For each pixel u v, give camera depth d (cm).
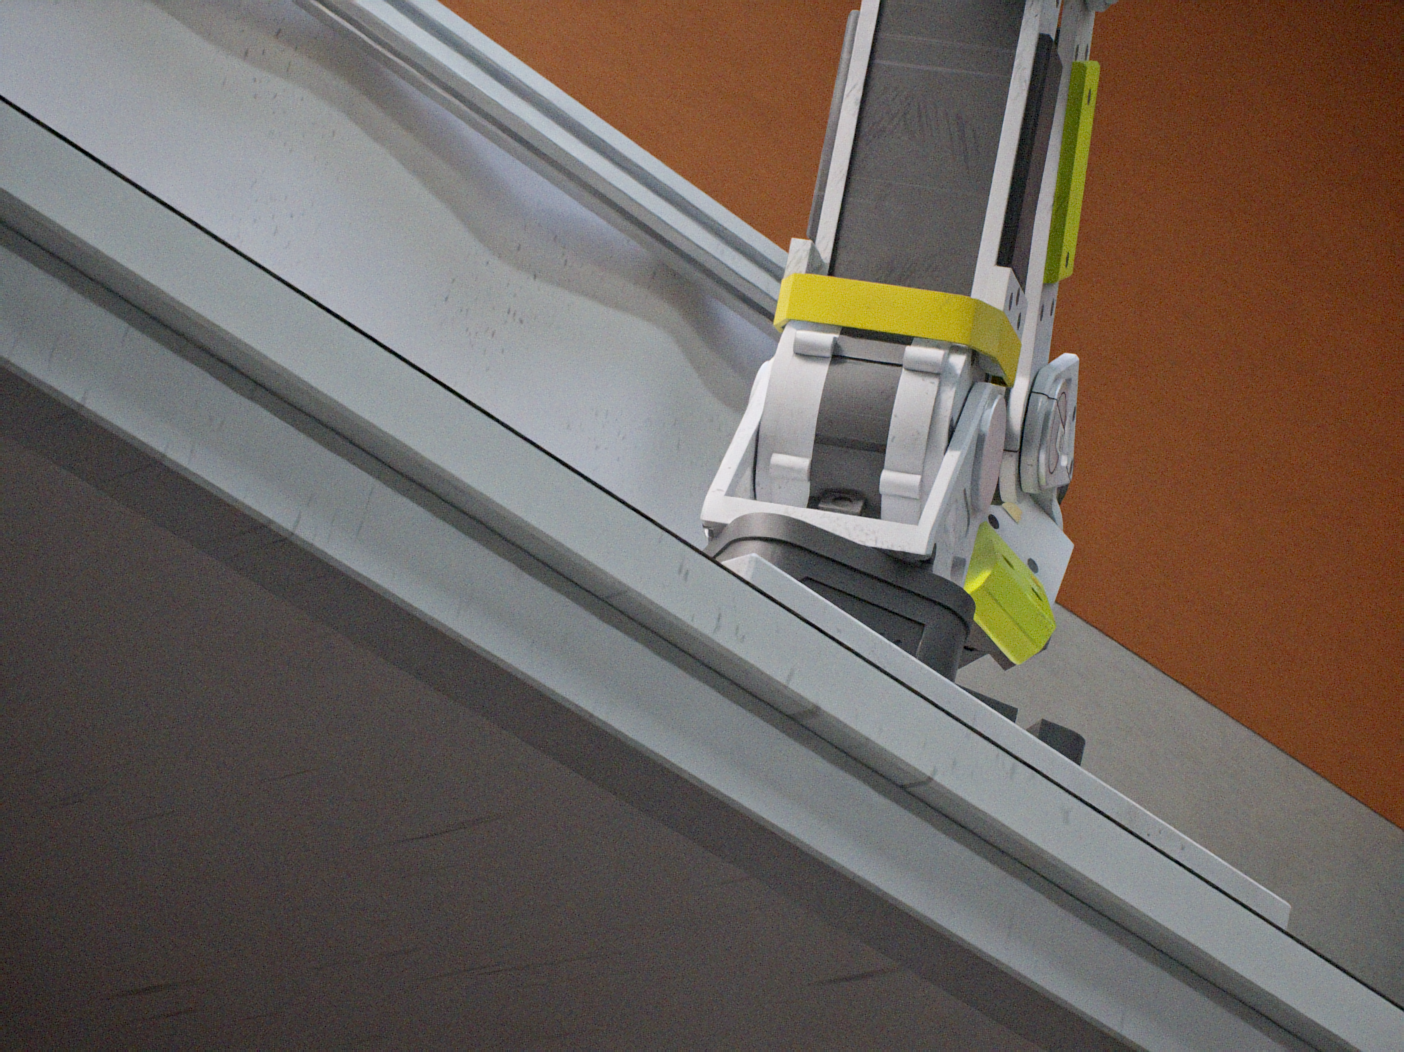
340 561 94.8
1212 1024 113.2
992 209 127.2
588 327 246.5
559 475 98.9
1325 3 434.3
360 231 234.8
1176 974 112.6
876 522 119.9
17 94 219.1
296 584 96.3
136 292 91.7
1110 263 400.4
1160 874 111.5
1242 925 113.5
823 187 128.9
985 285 126.8
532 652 98.4
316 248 231.8
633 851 116.1
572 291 246.5
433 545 96.9
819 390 123.9
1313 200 425.1
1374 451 422.4
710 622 101.5
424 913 125.7
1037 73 128.0
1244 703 399.1
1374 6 440.3
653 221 245.4
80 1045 149.1
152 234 91.7
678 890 118.0
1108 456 393.7
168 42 228.5
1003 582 140.5
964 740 107.1
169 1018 143.0
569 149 240.8
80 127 222.5
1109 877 110.0
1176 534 397.9
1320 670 408.3
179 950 135.5
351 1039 139.7
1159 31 414.0
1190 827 389.7
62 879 131.8
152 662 112.2
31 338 89.9
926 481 123.2
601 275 248.2
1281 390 414.2
